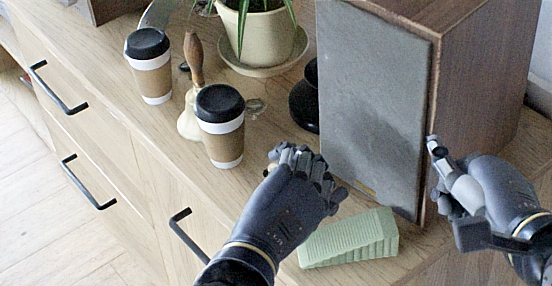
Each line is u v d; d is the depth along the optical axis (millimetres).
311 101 1081
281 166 777
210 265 713
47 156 1986
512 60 908
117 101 1154
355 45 830
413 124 831
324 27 851
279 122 1100
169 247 1274
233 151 1010
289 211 761
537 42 1051
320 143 984
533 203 682
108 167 1352
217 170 1036
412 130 837
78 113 1344
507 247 600
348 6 806
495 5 802
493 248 560
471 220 577
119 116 1147
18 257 1743
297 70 1184
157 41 1077
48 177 1929
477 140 940
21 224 1817
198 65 1025
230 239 737
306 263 909
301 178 782
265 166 1037
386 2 789
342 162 970
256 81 1170
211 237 1065
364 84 855
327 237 923
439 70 773
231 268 713
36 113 1884
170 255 1294
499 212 669
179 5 1336
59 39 1283
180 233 1046
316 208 783
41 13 1346
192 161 1052
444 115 831
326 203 800
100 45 1263
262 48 1146
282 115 1110
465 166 733
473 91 861
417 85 793
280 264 916
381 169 917
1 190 1904
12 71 2017
